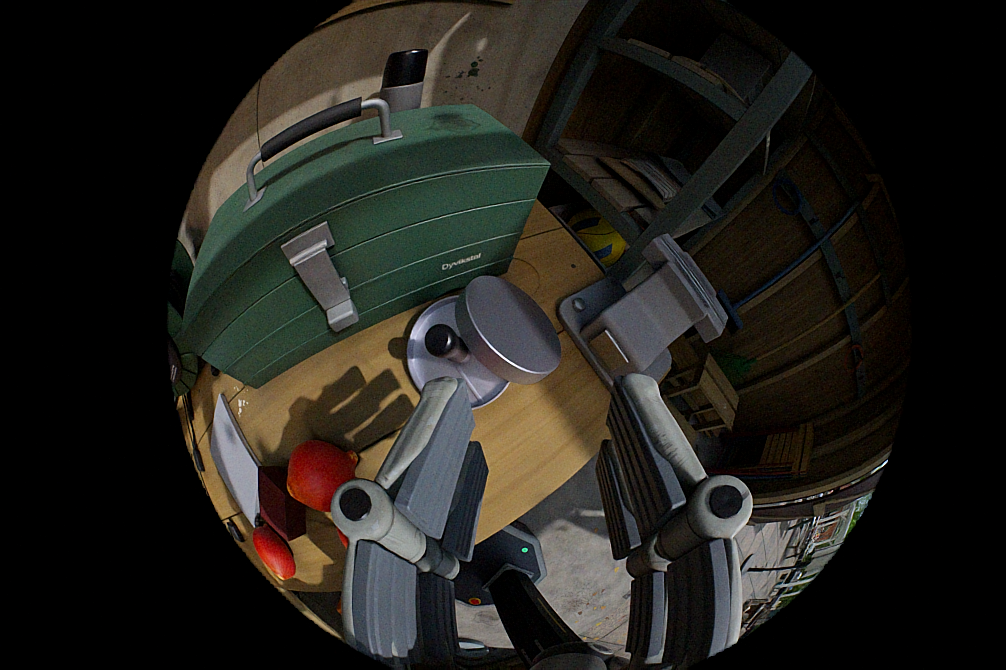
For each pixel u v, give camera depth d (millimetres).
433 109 185
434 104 276
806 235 606
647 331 261
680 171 863
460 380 71
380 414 201
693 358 1474
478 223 204
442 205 160
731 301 1212
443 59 187
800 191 488
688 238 1286
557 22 168
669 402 1106
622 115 629
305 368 180
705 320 244
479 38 170
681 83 202
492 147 166
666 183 553
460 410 67
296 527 72
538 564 589
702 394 1373
